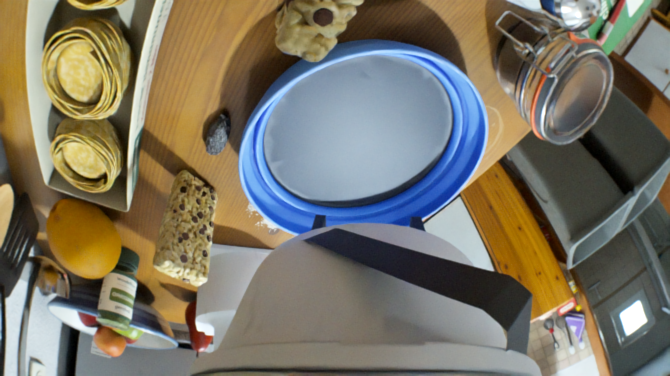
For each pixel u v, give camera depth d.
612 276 2.121
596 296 2.240
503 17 0.133
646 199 0.609
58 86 0.108
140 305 0.335
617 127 0.529
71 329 0.438
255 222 0.274
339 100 0.178
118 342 0.317
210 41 0.139
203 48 0.142
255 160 0.200
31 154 0.159
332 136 0.199
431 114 0.196
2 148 0.145
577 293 1.158
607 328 1.907
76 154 0.150
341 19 0.067
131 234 0.265
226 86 0.163
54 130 0.143
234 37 0.141
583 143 0.741
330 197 0.254
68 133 0.127
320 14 0.064
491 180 1.459
